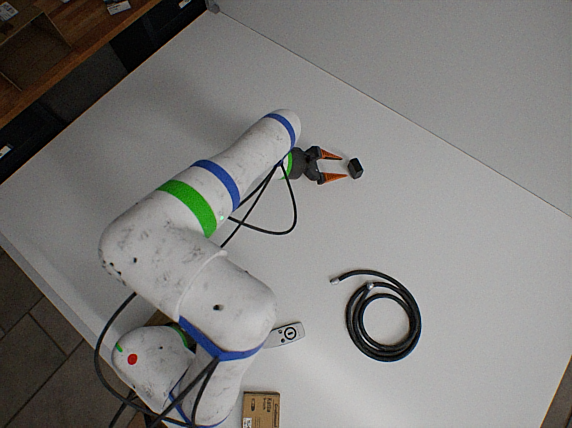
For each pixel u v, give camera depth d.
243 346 0.403
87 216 1.070
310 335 0.921
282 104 1.217
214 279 0.407
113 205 1.083
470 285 0.960
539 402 0.843
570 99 0.763
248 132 0.654
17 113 1.187
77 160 1.150
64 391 1.568
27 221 1.069
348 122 1.180
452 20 0.806
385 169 1.107
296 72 1.272
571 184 0.938
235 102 1.225
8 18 1.091
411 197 1.067
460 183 1.082
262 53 1.313
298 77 1.262
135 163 1.139
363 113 1.193
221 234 1.037
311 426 0.839
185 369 0.672
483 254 0.992
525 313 0.926
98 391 1.566
